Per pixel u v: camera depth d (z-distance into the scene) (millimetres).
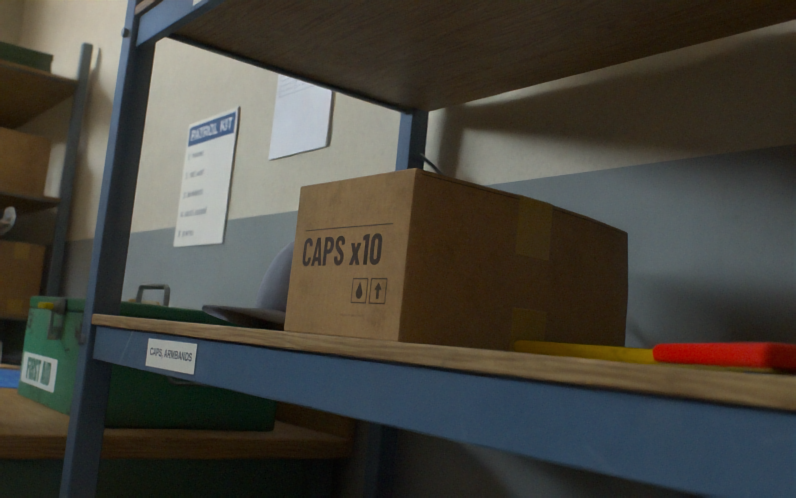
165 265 1994
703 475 325
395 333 636
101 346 894
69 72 2969
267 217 1622
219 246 1773
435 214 658
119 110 945
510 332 712
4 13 3710
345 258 698
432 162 1243
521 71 1017
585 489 934
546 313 743
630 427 354
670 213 900
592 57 948
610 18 837
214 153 1856
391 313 643
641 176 937
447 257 666
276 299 906
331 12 892
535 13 843
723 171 856
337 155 1456
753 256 817
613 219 959
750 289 814
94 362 917
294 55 1041
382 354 491
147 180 2181
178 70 2121
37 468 1022
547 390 394
